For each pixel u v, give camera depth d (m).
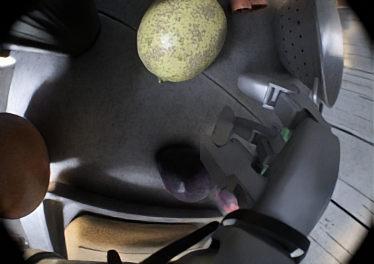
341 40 0.144
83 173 0.144
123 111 0.142
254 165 0.285
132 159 0.167
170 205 0.224
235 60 0.173
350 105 0.193
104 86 0.124
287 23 0.133
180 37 0.077
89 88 0.118
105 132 0.141
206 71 0.164
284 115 0.094
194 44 0.082
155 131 0.166
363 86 0.156
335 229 0.141
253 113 0.224
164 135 0.173
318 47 0.096
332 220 0.158
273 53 0.197
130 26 0.112
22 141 0.055
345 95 0.208
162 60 0.089
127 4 0.098
